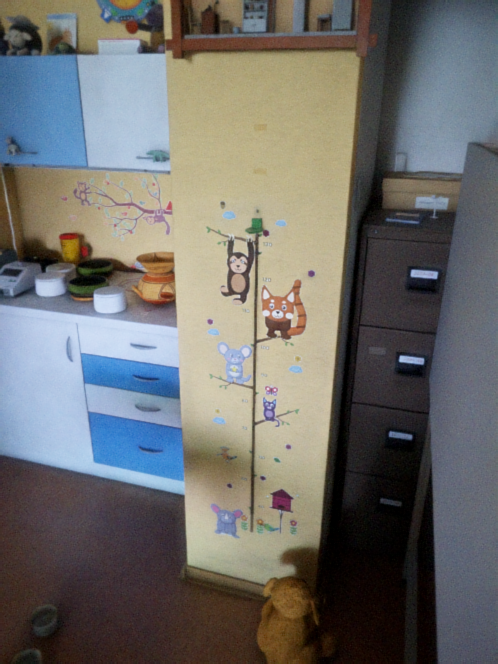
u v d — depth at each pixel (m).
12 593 1.869
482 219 0.926
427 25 1.928
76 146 2.076
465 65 1.939
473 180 1.140
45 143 2.110
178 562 2.009
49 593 1.872
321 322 1.435
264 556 1.814
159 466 2.281
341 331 1.535
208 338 1.557
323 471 1.613
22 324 2.209
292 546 1.761
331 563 2.009
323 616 1.802
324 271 1.379
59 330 2.163
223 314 1.513
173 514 2.248
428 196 1.847
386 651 1.687
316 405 1.535
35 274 2.381
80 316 2.081
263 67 1.240
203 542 1.874
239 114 1.295
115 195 2.542
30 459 2.566
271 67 1.235
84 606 1.824
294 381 1.526
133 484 2.425
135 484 2.425
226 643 1.705
